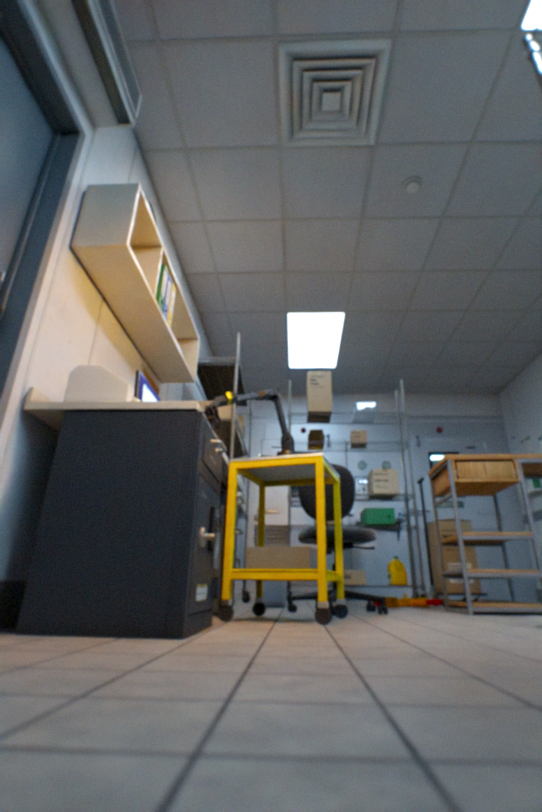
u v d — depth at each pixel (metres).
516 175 2.918
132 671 0.780
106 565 1.331
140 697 0.599
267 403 6.288
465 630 1.617
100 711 0.529
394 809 0.304
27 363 1.606
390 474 4.194
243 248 3.609
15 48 1.644
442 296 4.162
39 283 1.661
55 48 1.783
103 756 0.391
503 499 5.622
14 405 1.531
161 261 2.487
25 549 1.589
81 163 2.008
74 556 1.345
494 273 3.842
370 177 2.954
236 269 3.852
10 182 1.660
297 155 2.812
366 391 6.208
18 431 1.553
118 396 1.628
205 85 2.417
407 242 3.516
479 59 2.273
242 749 0.414
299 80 2.365
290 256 3.690
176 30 2.172
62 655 0.938
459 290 4.073
